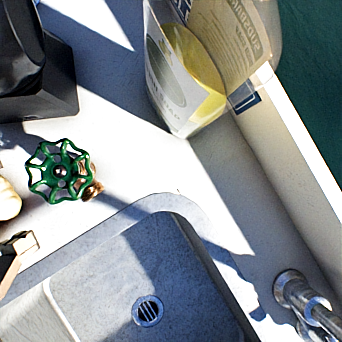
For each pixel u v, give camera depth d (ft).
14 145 0.881
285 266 0.977
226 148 0.960
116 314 1.399
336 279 0.907
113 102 0.918
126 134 0.921
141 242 1.420
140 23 0.933
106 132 0.914
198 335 1.445
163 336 1.424
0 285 0.476
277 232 0.975
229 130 0.962
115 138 0.917
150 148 0.930
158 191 0.930
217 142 0.956
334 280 0.926
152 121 0.932
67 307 1.373
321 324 0.762
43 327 1.226
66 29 0.905
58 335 1.285
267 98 0.686
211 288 1.457
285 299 0.923
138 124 0.927
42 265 0.879
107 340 1.392
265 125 0.774
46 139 0.892
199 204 0.945
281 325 0.971
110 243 1.402
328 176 0.684
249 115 0.833
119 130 0.919
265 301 0.966
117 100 0.920
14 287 0.868
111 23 0.922
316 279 0.989
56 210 0.892
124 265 1.408
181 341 1.434
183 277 1.441
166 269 1.432
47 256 0.883
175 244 1.440
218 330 1.457
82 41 0.910
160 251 1.430
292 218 0.966
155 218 1.430
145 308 1.412
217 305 1.459
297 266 0.982
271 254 0.972
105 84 0.916
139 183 0.923
